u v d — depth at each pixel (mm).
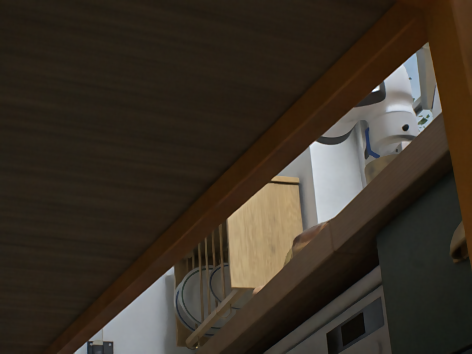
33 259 967
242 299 2795
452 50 493
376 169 1029
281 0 554
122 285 1013
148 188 809
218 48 601
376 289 893
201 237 859
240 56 612
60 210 845
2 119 674
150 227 898
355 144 2738
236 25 577
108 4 548
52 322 1205
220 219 819
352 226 878
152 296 3287
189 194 827
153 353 3188
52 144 717
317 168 2652
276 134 693
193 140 725
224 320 3025
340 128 1539
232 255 2536
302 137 674
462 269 706
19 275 1015
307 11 567
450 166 736
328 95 624
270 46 602
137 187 805
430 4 520
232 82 644
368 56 580
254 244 2574
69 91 642
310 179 2654
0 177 769
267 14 567
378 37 572
